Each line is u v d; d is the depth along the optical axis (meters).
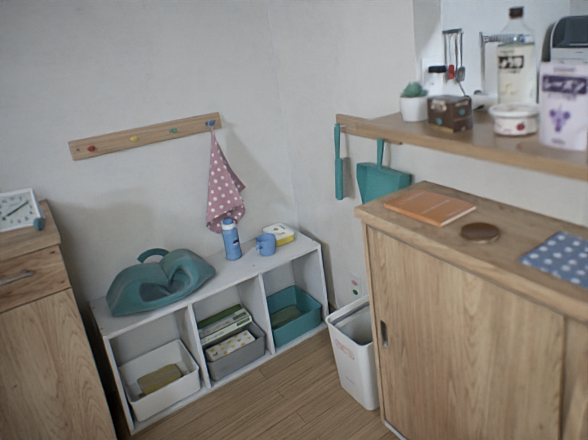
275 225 2.179
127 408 1.635
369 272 1.381
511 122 1.004
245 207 2.123
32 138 1.574
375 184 1.652
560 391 0.938
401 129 1.174
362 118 1.664
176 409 1.751
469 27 2.874
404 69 1.448
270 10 2.009
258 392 1.810
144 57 1.754
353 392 1.722
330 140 1.890
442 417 1.279
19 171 1.567
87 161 1.692
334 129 1.727
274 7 1.977
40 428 1.380
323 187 2.030
